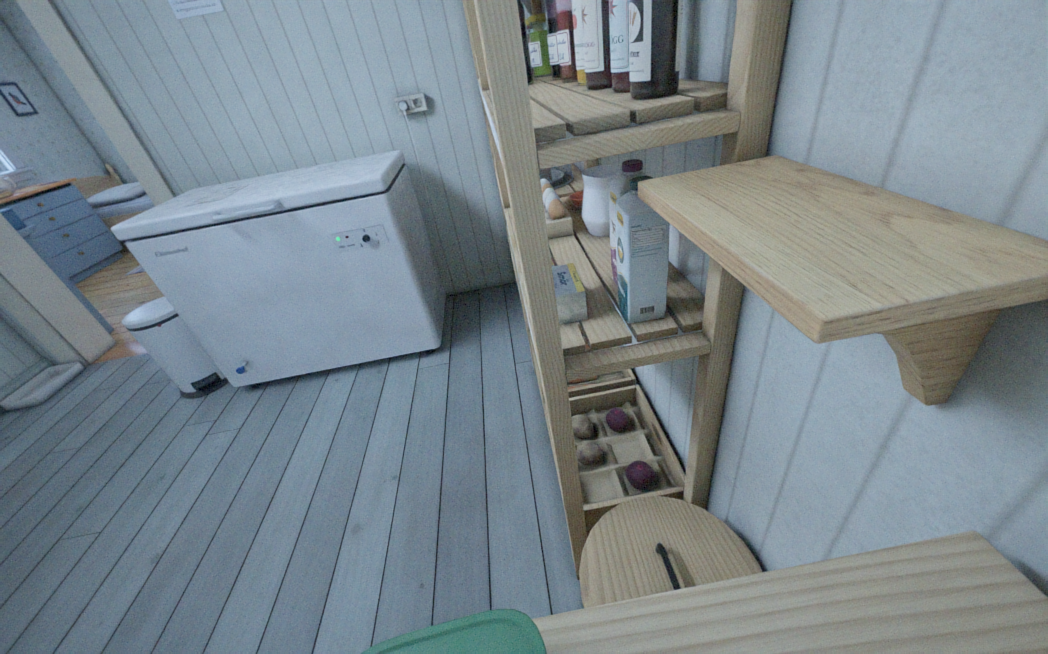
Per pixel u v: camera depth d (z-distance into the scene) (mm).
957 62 283
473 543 1153
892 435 394
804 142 433
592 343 666
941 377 317
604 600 682
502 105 431
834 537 507
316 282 1641
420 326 1810
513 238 1087
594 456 1078
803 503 557
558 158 466
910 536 396
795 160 450
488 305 2233
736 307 613
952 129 294
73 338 2322
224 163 1898
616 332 679
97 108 1714
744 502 731
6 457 1795
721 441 778
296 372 1869
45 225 3503
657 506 800
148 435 1768
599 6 635
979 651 248
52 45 1589
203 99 1755
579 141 465
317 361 1849
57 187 3803
